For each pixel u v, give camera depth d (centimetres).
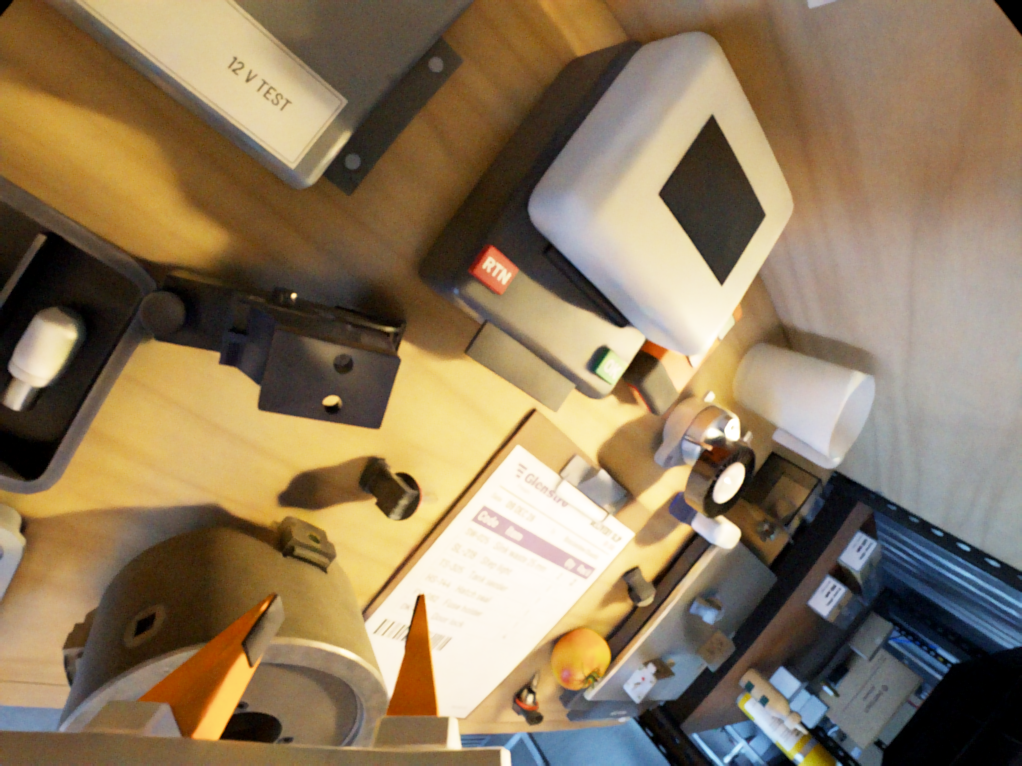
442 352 29.3
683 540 54.6
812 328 42.6
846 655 170.4
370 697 22.2
